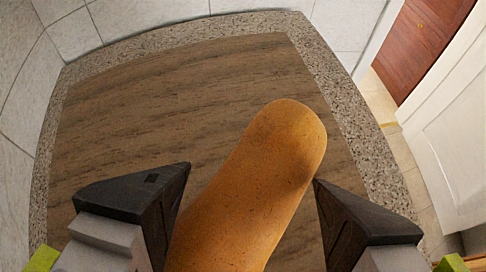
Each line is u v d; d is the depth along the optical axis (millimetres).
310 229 221
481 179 769
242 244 92
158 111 266
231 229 92
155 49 319
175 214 86
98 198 51
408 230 59
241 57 315
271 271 202
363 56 597
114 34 334
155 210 62
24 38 169
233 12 395
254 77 299
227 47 324
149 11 326
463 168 903
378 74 1646
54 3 196
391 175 254
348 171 251
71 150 235
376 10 441
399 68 1365
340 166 252
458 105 856
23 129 198
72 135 244
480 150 755
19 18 139
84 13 256
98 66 303
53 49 268
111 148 241
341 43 548
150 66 300
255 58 316
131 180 69
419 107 1210
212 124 263
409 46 1185
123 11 299
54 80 285
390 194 243
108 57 312
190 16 372
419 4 920
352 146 266
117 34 338
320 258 209
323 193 99
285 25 366
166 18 356
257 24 360
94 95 274
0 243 117
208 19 361
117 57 312
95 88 280
